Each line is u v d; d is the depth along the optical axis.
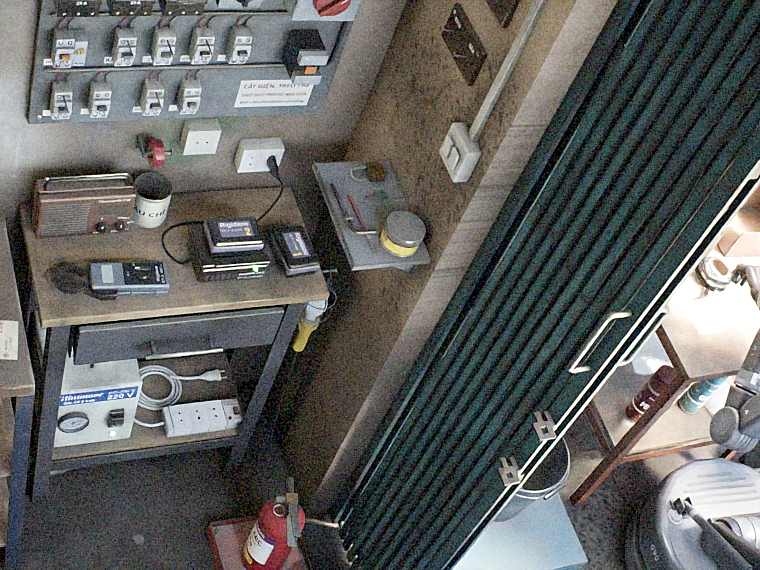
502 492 2.311
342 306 2.753
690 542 3.153
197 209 2.556
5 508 2.744
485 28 2.057
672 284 1.825
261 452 3.222
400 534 2.766
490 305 2.292
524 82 1.959
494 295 2.331
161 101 2.240
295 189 2.707
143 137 2.396
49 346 2.392
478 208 2.190
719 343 2.982
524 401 2.207
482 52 2.055
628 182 1.859
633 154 1.860
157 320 2.430
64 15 1.964
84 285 2.317
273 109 2.428
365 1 2.286
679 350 2.923
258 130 2.497
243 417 3.023
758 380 2.741
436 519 2.586
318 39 2.259
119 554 2.912
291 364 2.926
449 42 2.155
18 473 2.424
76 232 2.397
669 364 3.448
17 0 1.996
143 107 2.255
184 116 2.357
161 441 2.907
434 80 2.246
